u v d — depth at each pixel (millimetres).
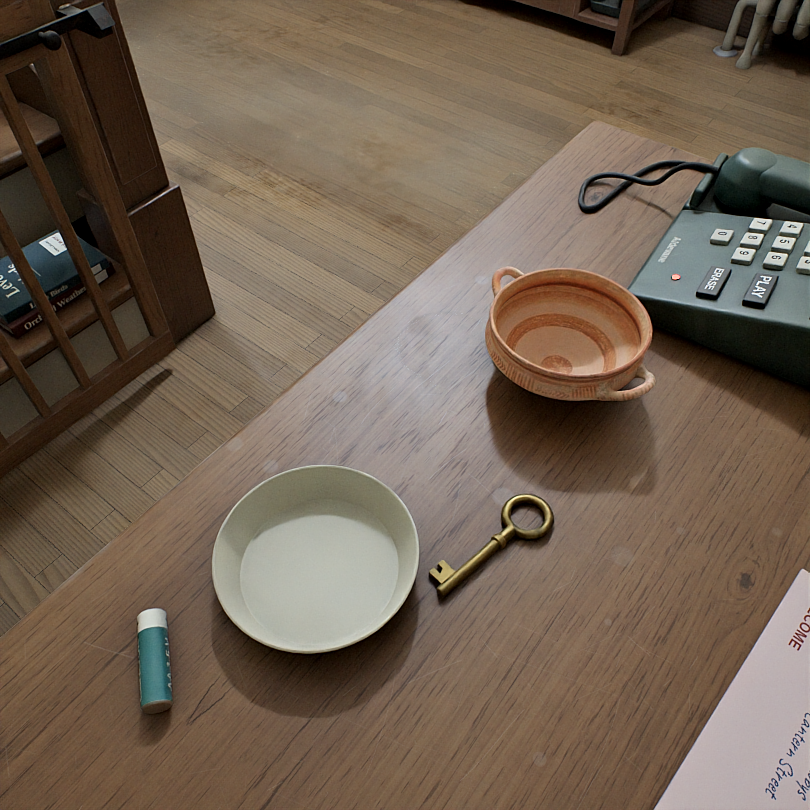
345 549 397
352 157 2023
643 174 633
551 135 2094
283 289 1668
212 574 366
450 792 322
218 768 328
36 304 1172
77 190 1480
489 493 422
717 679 353
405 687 351
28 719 342
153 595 382
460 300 529
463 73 2338
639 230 582
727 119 2149
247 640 366
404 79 2313
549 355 488
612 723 340
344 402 467
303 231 1808
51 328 1209
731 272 492
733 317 463
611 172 617
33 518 1280
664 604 378
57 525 1271
